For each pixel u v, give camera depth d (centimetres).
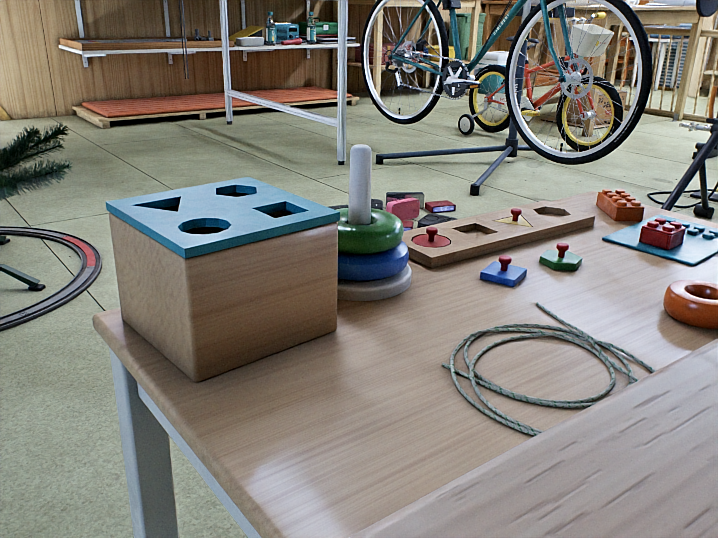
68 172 307.2
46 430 129.6
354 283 70.3
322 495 42.7
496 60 557.7
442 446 47.6
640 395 10.7
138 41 432.0
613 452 9.3
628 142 397.5
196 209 58.8
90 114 413.4
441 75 325.0
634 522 8.1
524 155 360.4
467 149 339.2
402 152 336.3
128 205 59.4
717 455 9.3
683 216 99.0
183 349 54.6
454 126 435.4
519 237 85.8
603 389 55.0
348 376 56.0
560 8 274.5
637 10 401.3
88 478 117.3
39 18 413.0
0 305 179.3
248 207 59.7
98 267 203.2
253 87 512.6
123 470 119.3
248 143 374.1
